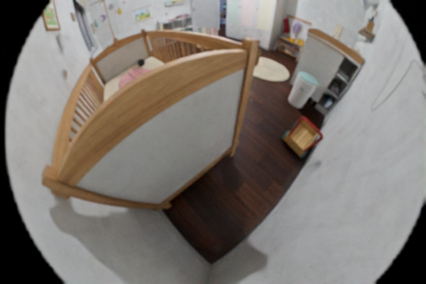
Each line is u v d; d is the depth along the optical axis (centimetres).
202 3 251.2
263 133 117.7
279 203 79.3
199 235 69.8
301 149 92.6
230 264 45.5
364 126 33.7
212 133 52.9
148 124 25.9
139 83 17.6
